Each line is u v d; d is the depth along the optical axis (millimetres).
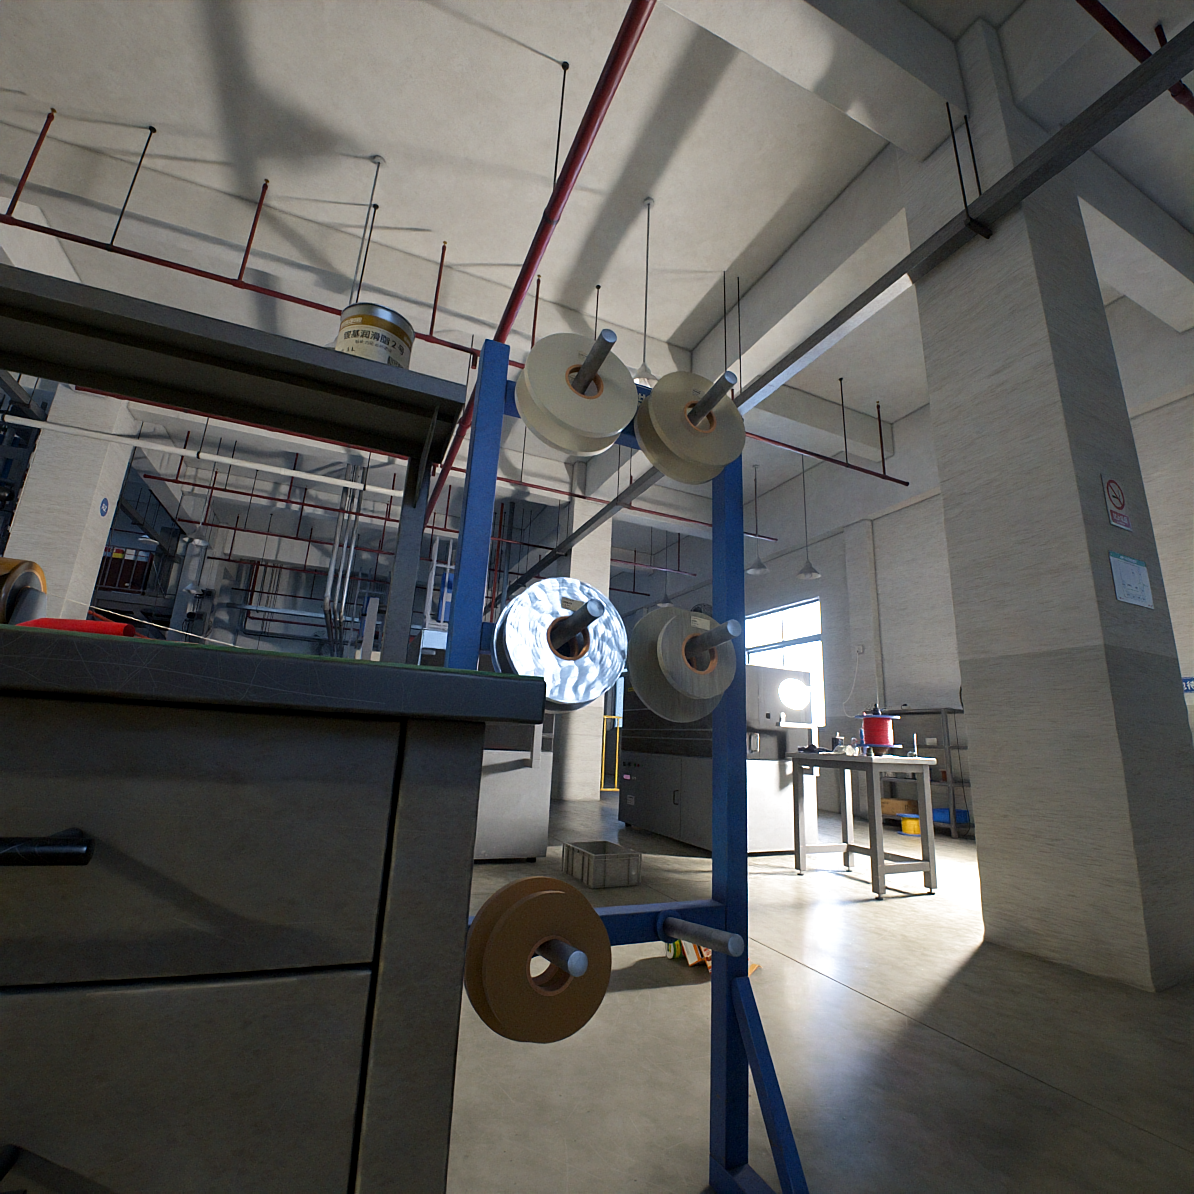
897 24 2887
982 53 2961
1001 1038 1529
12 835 269
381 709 322
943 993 1823
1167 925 1952
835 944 2272
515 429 7585
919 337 5502
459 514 10631
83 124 3787
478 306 4992
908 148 3185
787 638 8642
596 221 4447
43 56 3365
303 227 4498
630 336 5610
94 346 738
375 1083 307
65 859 244
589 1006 804
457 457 7780
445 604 9797
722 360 5309
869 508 7132
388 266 4726
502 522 10928
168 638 10847
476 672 349
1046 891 2194
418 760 352
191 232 4173
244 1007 292
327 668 315
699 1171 1008
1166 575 4448
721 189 4127
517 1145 1055
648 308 5336
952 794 5411
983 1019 1642
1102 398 2573
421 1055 319
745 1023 972
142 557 11059
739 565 1226
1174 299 4087
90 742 289
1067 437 2362
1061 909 2137
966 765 5730
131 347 738
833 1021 1612
